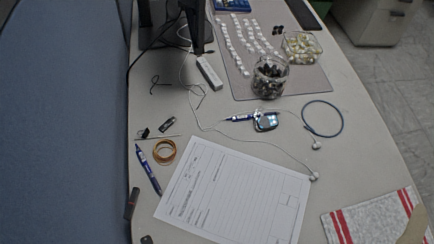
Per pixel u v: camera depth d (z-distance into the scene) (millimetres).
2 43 191
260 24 894
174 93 705
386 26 1866
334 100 727
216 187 569
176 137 632
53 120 292
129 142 616
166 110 673
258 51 810
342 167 611
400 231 519
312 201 561
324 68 798
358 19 1927
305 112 696
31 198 218
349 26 2060
